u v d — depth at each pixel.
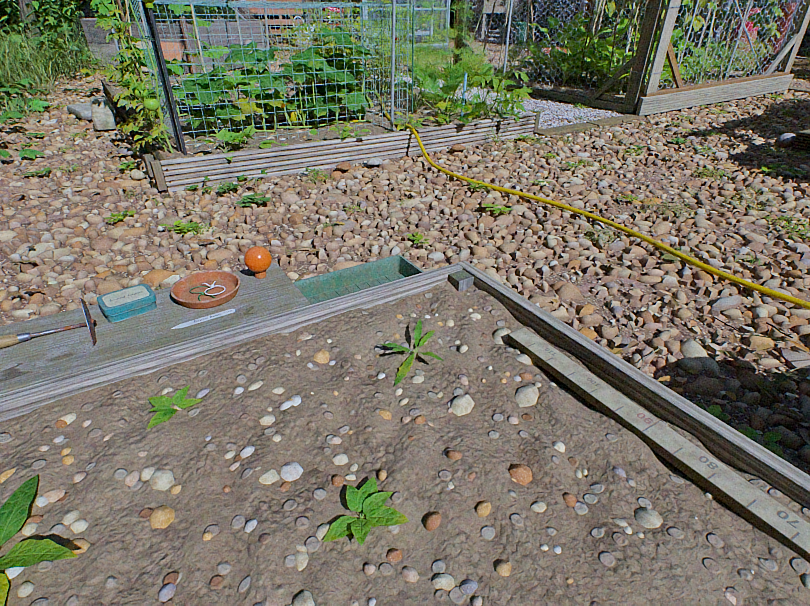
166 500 0.687
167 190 1.991
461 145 2.499
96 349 0.930
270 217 1.754
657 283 1.371
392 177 2.147
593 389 0.842
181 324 0.999
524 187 2.037
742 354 1.117
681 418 0.795
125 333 0.974
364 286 1.317
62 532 0.642
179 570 0.605
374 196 1.967
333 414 0.813
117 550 0.622
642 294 1.316
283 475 0.716
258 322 0.986
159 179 1.927
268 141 2.201
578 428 0.782
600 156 2.417
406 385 0.872
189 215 1.789
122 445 0.749
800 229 1.677
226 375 0.884
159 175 1.921
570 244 1.568
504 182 2.091
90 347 0.935
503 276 1.405
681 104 3.386
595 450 0.746
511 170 2.265
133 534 0.645
